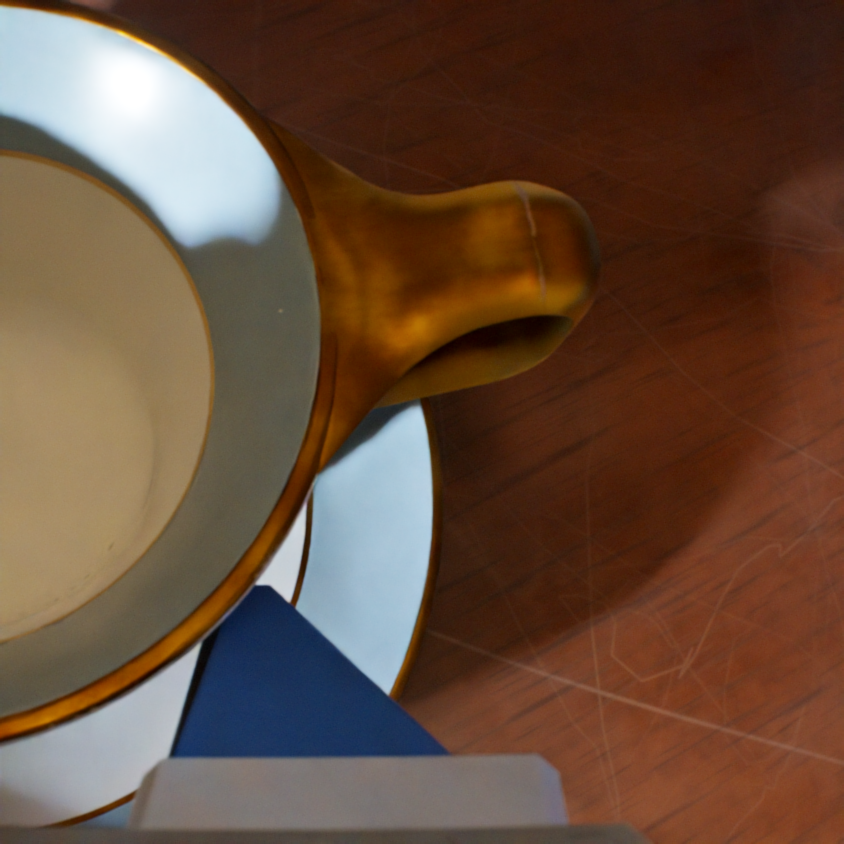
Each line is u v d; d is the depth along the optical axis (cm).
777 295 19.4
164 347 13.8
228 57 19.0
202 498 12.0
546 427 18.2
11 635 12.0
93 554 15.1
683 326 19.0
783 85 20.5
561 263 11.4
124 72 12.2
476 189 11.7
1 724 10.2
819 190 20.1
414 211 11.7
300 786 8.1
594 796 17.0
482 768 8.2
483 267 11.4
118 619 11.2
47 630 11.7
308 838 6.5
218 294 12.7
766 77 20.5
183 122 12.3
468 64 19.6
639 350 18.7
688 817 17.1
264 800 7.9
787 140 20.2
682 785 17.2
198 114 12.1
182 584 11.1
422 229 11.6
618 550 17.9
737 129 20.1
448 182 19.0
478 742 16.9
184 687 15.7
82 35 12.1
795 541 18.3
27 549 15.1
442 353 12.9
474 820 7.7
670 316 19.0
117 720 15.5
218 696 10.1
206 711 9.8
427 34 19.7
